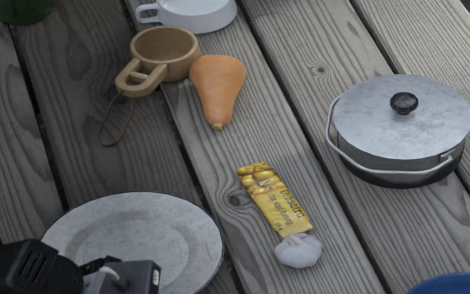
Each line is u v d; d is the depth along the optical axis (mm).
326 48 1451
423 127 1242
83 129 1324
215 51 1433
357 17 1501
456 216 1267
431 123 1247
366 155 1236
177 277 1178
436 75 1428
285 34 1464
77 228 1203
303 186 1283
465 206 1278
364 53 1448
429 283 1138
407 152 1221
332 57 1439
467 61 1450
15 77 1377
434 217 1264
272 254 1213
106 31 1446
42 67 1392
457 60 1450
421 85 1294
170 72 1354
